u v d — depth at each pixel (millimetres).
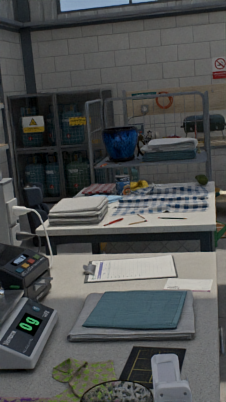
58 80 7957
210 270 1835
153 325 1385
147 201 2968
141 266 1921
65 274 1918
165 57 7603
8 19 7203
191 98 6372
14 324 1362
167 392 814
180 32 7493
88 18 7564
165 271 1850
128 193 3212
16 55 7786
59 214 2612
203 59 7516
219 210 6418
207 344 1327
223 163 7777
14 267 1616
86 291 1741
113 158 3766
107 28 7663
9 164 5743
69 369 1224
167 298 1539
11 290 1527
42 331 1383
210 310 1519
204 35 7445
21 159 7817
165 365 1052
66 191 7685
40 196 5457
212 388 1137
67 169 7418
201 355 1277
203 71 7551
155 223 2508
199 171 7867
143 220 2582
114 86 7824
